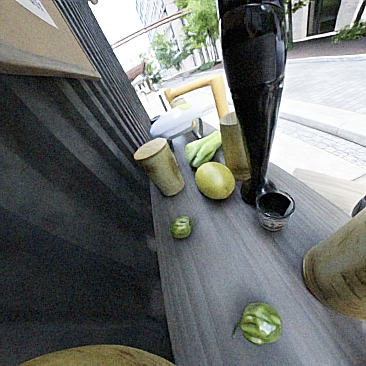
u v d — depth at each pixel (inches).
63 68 7.17
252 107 4.97
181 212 11.59
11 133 4.25
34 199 3.77
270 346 4.67
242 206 9.82
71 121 8.43
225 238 8.70
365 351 3.65
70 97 8.26
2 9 4.27
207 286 7.18
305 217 7.64
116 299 5.53
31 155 4.84
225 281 7.04
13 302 2.53
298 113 68.85
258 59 3.74
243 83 4.44
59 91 7.51
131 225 9.91
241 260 7.47
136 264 7.15
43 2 7.73
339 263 3.49
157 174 11.26
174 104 20.82
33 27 5.62
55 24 8.28
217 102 31.15
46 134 5.44
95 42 24.83
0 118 3.96
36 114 5.03
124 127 18.12
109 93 18.45
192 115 17.11
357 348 3.74
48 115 5.74
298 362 4.04
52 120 5.90
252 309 5.09
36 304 2.94
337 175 43.06
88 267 4.99
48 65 5.77
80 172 6.90
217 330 5.69
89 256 4.95
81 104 9.34
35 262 3.47
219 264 7.76
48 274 3.65
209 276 7.50
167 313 6.88
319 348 4.08
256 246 7.67
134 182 13.34
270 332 4.24
